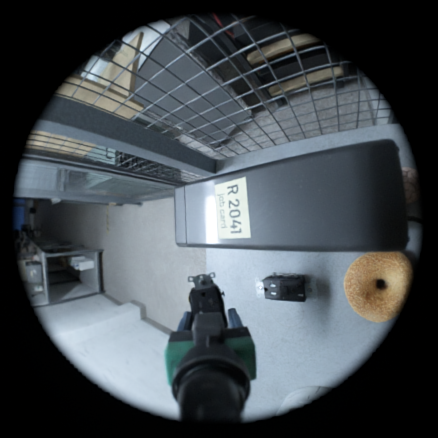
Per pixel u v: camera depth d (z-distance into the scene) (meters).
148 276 2.083
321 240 0.161
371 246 0.138
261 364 0.335
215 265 0.406
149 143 0.267
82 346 1.431
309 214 0.168
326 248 0.159
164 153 0.291
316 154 0.165
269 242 0.190
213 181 0.235
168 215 1.881
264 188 0.194
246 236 0.206
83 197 1.601
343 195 0.151
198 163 0.360
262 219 0.195
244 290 0.362
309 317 0.289
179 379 0.113
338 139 0.267
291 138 1.164
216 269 0.404
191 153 0.344
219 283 0.399
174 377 0.111
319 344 0.276
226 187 0.223
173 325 1.823
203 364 0.115
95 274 2.751
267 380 0.325
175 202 0.278
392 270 0.194
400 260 0.190
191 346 0.142
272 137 1.241
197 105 1.019
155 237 2.008
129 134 0.240
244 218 0.207
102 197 1.662
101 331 1.671
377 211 0.135
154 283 2.013
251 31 0.686
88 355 1.321
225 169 0.394
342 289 0.262
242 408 0.096
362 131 0.246
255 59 0.813
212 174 0.407
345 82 0.945
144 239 2.136
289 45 0.708
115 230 2.596
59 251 3.634
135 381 1.119
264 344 0.333
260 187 0.197
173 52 0.705
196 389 0.093
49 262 4.002
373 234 0.136
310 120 1.090
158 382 1.135
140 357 1.398
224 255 0.392
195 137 1.236
